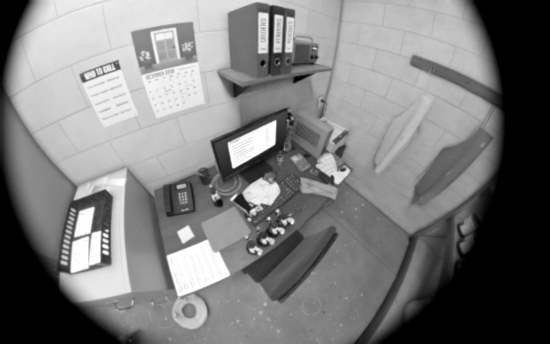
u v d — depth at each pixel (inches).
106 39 13.87
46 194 9.34
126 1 12.87
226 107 33.88
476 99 11.50
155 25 17.51
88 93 15.26
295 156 42.64
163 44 19.79
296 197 31.89
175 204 28.47
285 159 42.76
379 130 42.70
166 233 23.42
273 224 21.58
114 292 6.59
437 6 13.25
